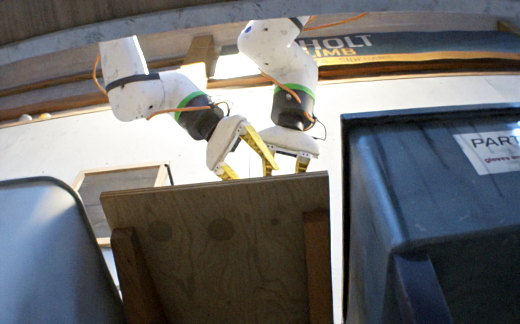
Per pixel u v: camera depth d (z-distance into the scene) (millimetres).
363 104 2022
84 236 700
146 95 1040
